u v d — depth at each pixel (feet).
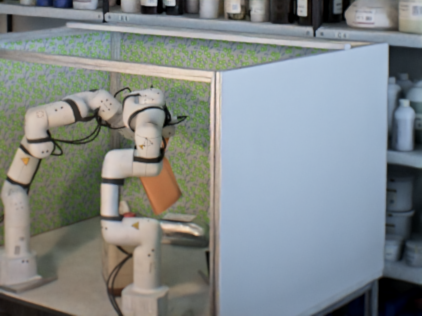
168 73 9.805
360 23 12.576
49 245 12.924
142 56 14.086
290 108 10.370
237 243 9.749
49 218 13.515
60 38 13.525
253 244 9.960
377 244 11.965
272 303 10.271
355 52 11.357
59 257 12.458
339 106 11.136
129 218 10.477
